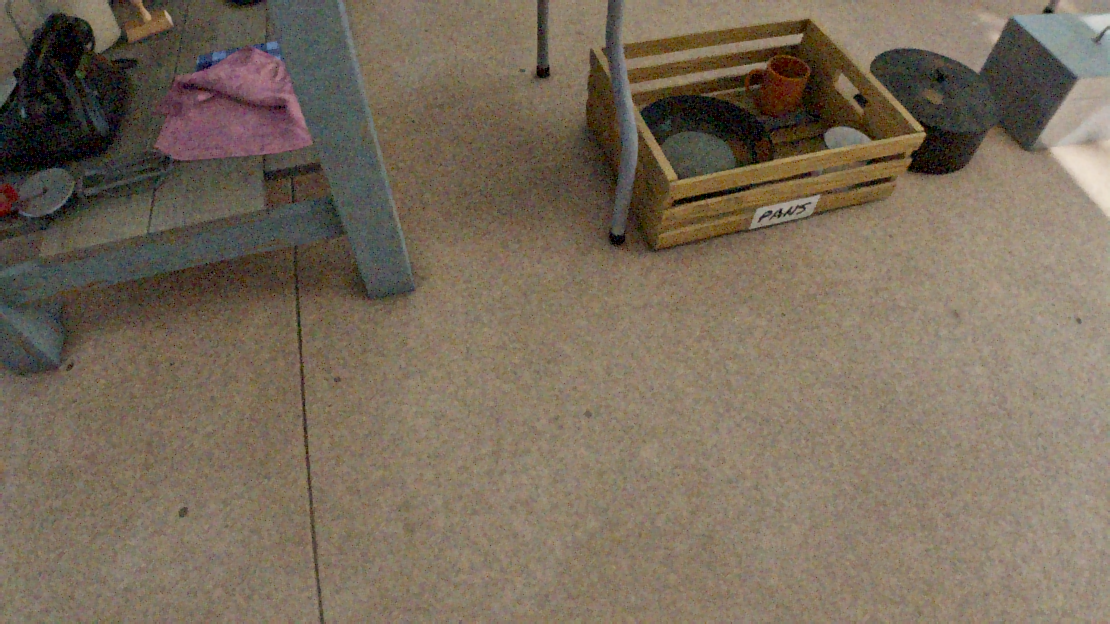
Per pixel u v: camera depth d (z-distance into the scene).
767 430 0.853
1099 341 0.942
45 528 0.747
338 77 0.662
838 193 1.060
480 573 0.740
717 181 0.930
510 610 0.716
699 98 1.191
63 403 0.853
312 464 0.814
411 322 0.947
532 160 1.161
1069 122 1.164
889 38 1.438
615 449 0.834
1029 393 0.887
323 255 1.021
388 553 0.751
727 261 1.026
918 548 0.757
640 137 0.974
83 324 0.934
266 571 0.733
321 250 1.027
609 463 0.823
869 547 0.760
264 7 1.087
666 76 1.201
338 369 0.898
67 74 0.812
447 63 1.335
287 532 0.762
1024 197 1.133
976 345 0.937
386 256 0.902
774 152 1.099
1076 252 1.054
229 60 0.986
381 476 0.807
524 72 1.320
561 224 1.069
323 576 0.732
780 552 0.757
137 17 1.078
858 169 1.016
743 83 1.272
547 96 1.273
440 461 0.821
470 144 1.184
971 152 1.130
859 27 1.461
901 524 0.776
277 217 0.815
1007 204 1.120
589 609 0.718
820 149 1.102
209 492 0.787
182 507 0.774
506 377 0.895
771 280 1.005
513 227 1.063
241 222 0.804
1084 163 1.200
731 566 0.748
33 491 0.775
